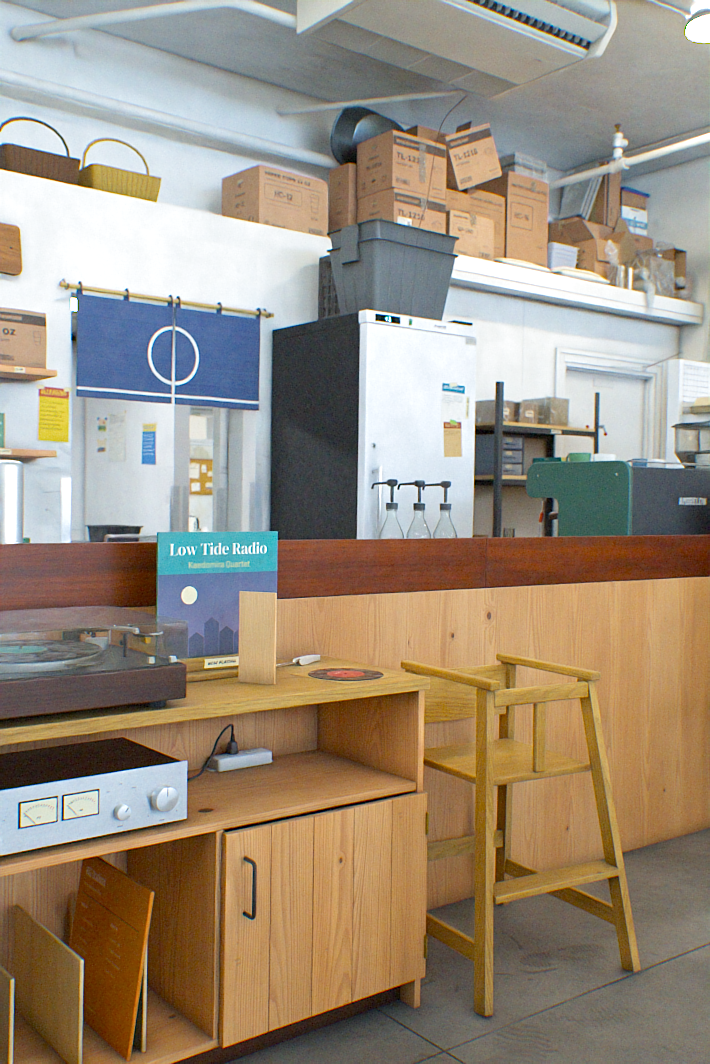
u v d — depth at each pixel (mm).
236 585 2468
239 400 5293
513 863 3038
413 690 2418
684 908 3103
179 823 2119
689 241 7476
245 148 6100
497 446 5922
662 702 3696
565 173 7747
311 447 5162
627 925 2671
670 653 3716
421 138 5857
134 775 2043
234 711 2128
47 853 1935
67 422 4799
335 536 5013
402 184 5788
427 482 5069
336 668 2535
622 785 3576
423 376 5032
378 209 5842
